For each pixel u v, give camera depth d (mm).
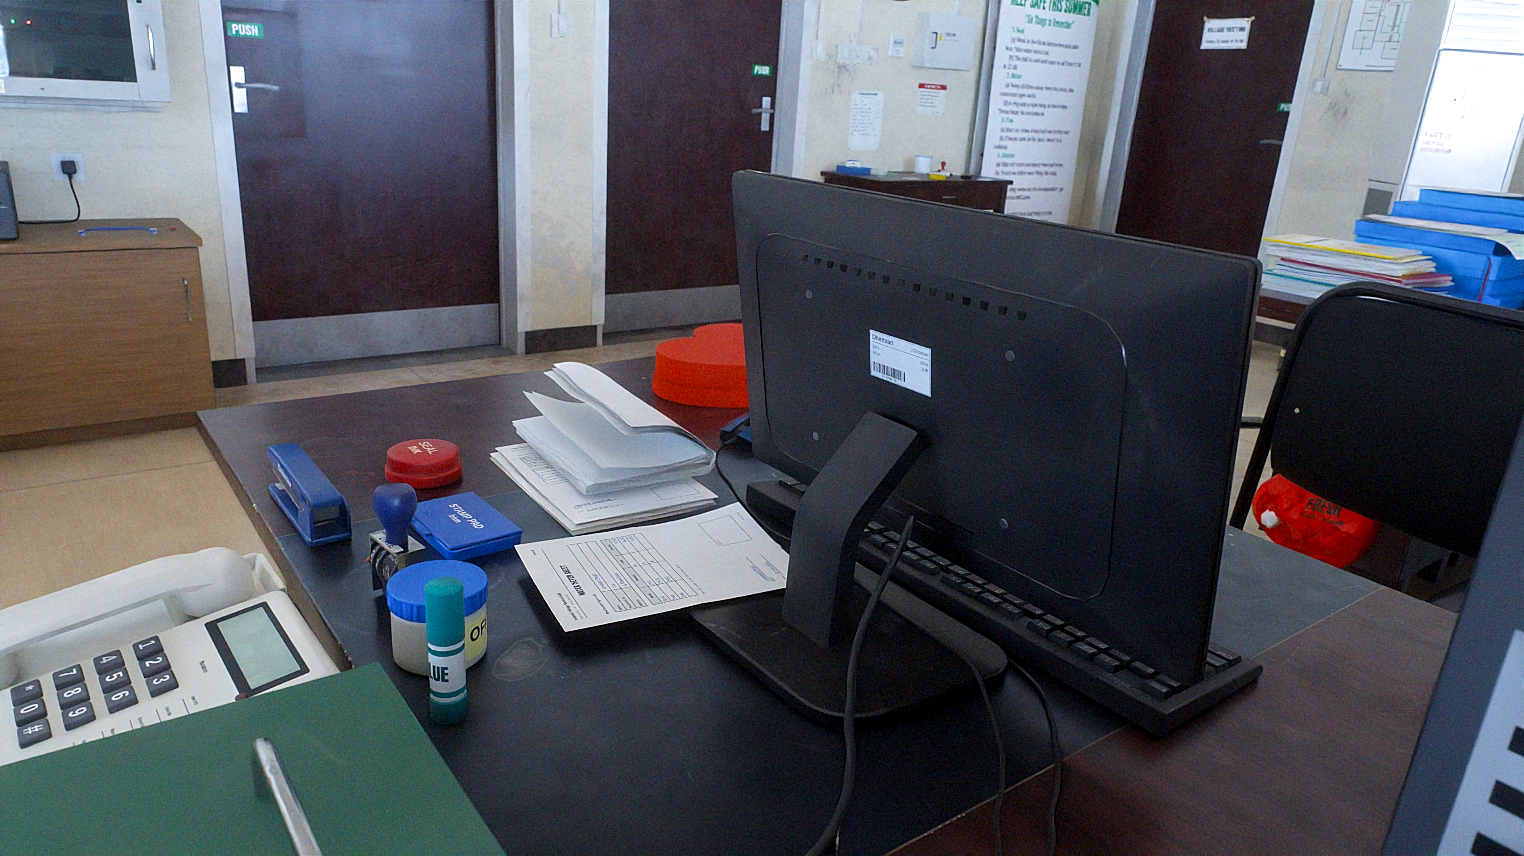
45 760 432
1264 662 755
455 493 956
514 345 4220
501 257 4167
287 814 367
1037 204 5710
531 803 559
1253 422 1740
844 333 747
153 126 3203
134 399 2999
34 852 383
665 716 643
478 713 634
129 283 2903
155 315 2967
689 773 592
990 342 632
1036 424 622
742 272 865
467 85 3904
